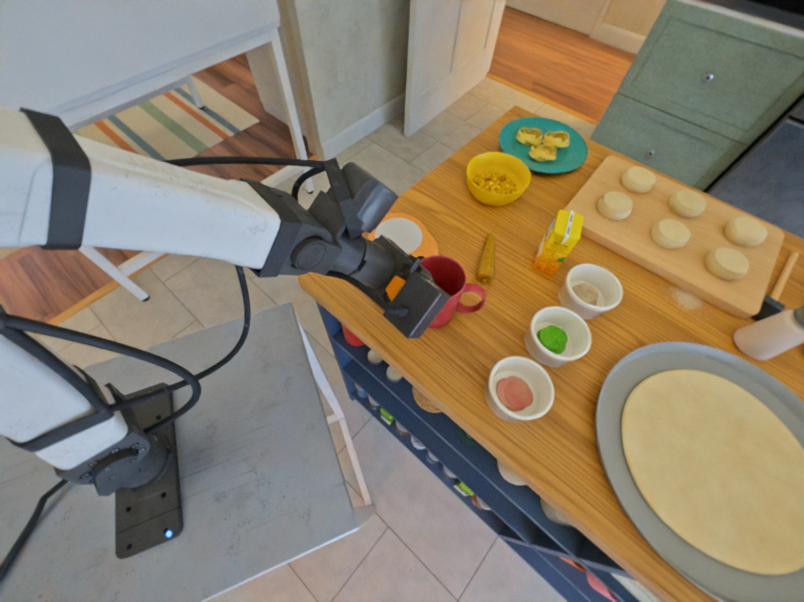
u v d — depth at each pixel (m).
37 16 0.875
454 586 1.125
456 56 2.191
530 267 0.647
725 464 0.471
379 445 1.336
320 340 1.552
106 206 0.198
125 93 1.109
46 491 0.435
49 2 0.875
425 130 2.333
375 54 1.969
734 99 1.427
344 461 1.306
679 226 0.645
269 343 0.540
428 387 0.530
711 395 0.519
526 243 0.676
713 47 1.374
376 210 0.376
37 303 1.623
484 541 1.187
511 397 0.506
